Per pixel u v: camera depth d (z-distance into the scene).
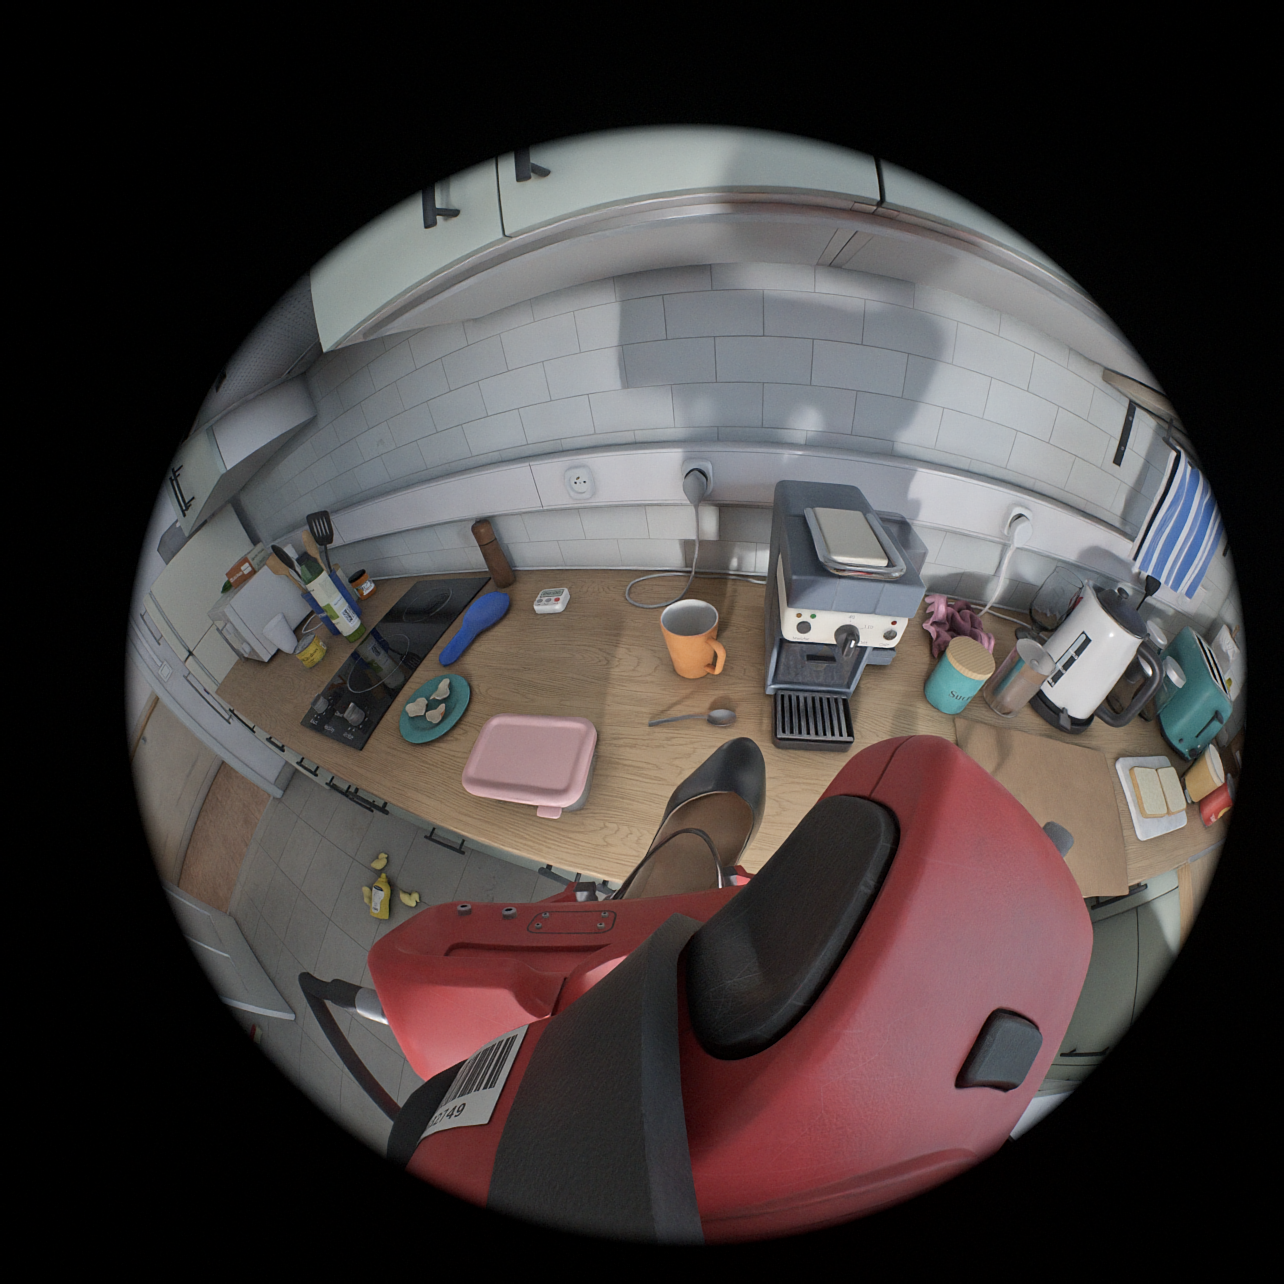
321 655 0.695
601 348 0.433
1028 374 0.288
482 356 0.441
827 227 0.154
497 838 0.407
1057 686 0.414
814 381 0.427
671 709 0.522
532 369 0.464
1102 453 0.307
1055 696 0.420
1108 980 0.279
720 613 0.655
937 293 0.257
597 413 0.524
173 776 0.952
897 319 0.314
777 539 0.424
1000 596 0.616
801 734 0.445
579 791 0.385
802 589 0.306
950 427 0.414
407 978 0.060
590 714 0.526
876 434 0.465
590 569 0.795
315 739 0.526
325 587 0.604
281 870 1.078
